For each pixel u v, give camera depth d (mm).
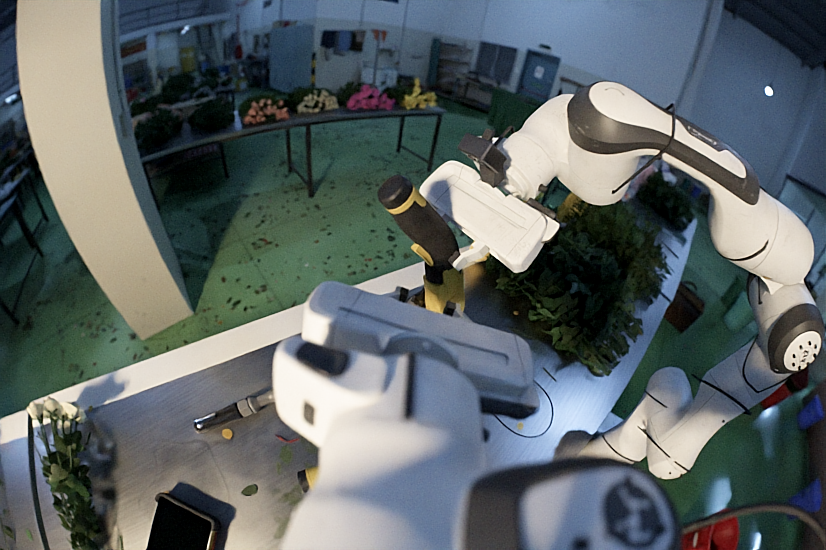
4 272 1007
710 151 187
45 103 352
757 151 4840
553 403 630
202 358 562
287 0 5062
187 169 2862
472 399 150
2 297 853
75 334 1102
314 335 197
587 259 790
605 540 54
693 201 6588
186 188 2545
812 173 2738
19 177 1077
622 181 291
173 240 1953
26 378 673
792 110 2962
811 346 117
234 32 8290
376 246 2284
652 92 4265
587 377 695
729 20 3335
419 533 70
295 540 69
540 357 730
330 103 2298
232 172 2891
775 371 184
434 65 7494
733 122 5208
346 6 4889
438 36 7122
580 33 4718
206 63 5485
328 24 4967
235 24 8077
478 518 74
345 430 117
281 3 5252
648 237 1055
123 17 6808
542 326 814
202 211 2290
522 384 197
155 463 357
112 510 232
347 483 91
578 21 4576
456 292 416
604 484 75
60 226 1735
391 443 106
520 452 534
